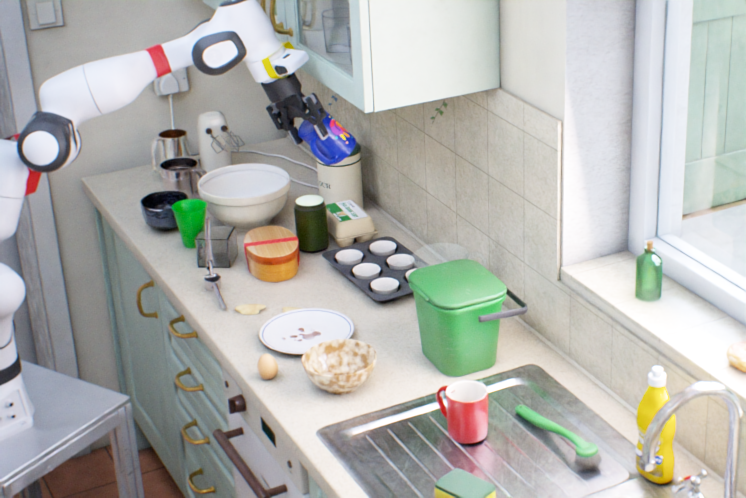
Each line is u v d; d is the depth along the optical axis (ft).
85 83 9.310
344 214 11.212
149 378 12.438
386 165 11.530
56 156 9.184
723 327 8.591
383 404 9.017
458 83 9.390
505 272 10.076
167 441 12.410
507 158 9.664
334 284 10.583
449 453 8.526
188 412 11.431
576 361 9.448
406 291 10.282
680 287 9.087
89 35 12.285
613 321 8.909
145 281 11.762
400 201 11.443
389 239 11.109
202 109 13.093
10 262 13.613
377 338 9.816
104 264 12.870
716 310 8.795
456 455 8.506
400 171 11.308
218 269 10.820
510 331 9.906
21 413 9.846
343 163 11.530
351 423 8.797
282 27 10.060
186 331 10.896
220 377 10.294
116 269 12.656
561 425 8.811
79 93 9.307
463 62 9.350
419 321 9.474
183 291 10.480
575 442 8.409
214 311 10.188
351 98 9.255
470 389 8.713
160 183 12.398
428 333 9.378
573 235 9.323
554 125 9.006
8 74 11.999
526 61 9.197
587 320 9.194
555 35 8.806
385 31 8.958
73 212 12.801
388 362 9.509
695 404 8.293
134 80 9.483
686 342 8.420
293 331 9.869
